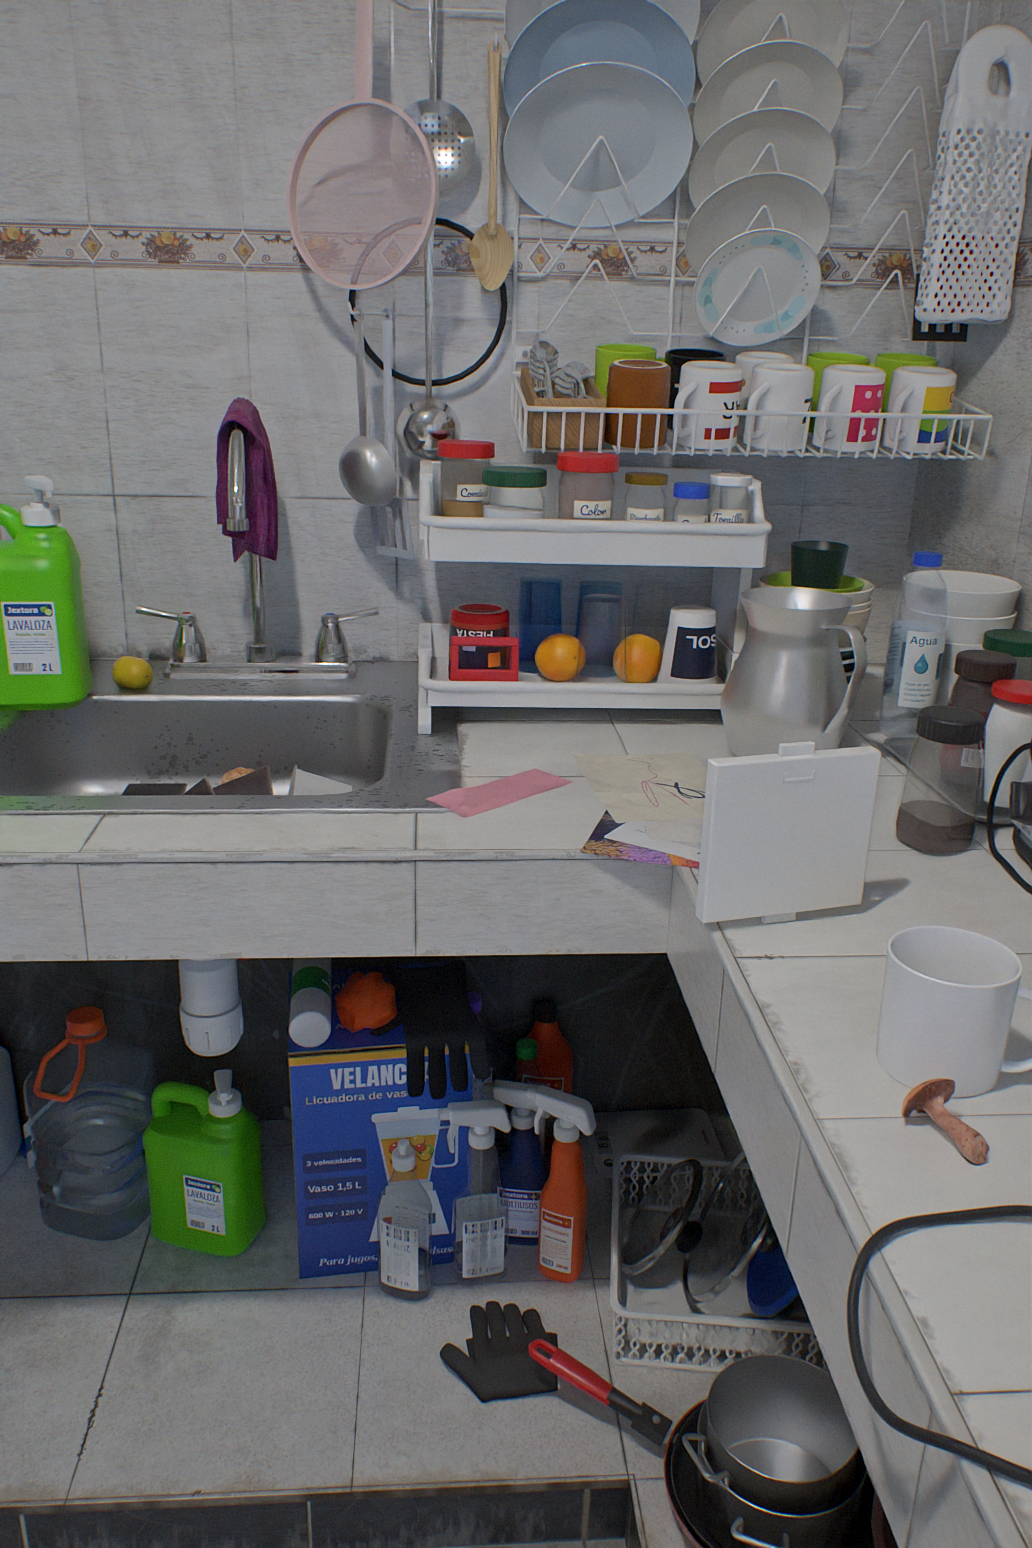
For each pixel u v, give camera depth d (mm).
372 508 1681
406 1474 1451
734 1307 1709
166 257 1625
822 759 983
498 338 1657
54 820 1211
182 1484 1432
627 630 1732
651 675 1590
